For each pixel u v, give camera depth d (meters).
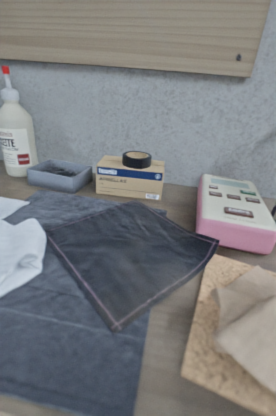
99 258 0.279
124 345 0.189
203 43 0.396
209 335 0.203
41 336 0.190
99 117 0.508
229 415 0.156
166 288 0.247
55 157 0.575
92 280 0.247
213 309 0.227
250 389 0.168
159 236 0.329
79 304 0.221
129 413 0.150
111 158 0.464
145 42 0.412
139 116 0.491
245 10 0.366
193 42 0.398
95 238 0.314
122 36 0.414
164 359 0.186
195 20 0.384
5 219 0.339
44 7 0.415
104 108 0.497
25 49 0.455
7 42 0.455
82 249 0.291
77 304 0.221
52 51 0.447
